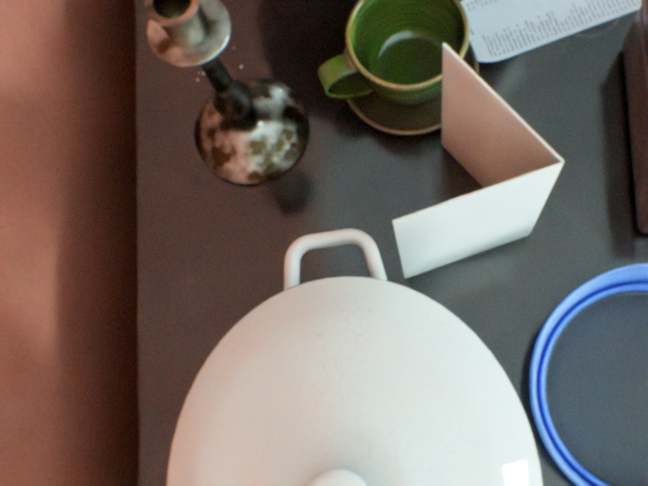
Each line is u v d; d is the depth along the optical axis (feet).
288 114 1.816
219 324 1.749
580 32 1.881
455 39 1.763
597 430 1.638
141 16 1.954
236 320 1.750
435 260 1.680
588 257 1.744
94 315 2.039
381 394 1.158
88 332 1.992
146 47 1.931
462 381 1.198
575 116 1.829
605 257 1.742
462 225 1.462
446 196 1.796
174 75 1.908
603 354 1.675
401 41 1.849
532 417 1.665
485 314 1.724
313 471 1.117
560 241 1.756
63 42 2.015
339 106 1.866
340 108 1.864
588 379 1.664
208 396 1.234
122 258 2.270
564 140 1.815
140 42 1.936
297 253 1.446
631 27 1.755
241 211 1.813
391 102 1.846
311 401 1.156
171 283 1.779
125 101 2.421
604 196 1.777
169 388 1.720
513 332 1.711
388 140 1.838
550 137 1.819
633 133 1.750
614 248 1.746
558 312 1.650
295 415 1.150
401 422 1.142
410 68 1.836
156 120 1.881
